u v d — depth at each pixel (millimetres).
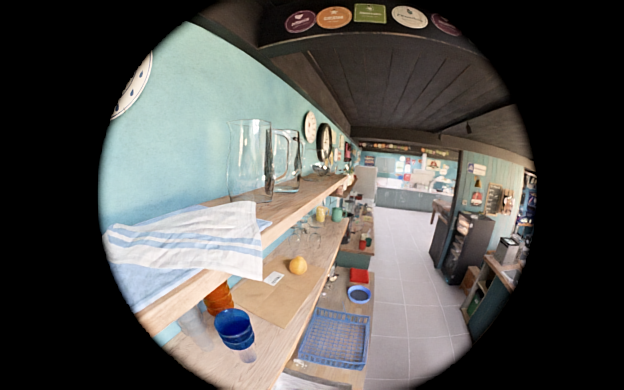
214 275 168
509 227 2081
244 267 200
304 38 381
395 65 757
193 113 339
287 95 774
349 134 2746
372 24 315
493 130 1303
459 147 2266
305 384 548
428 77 789
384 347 1362
